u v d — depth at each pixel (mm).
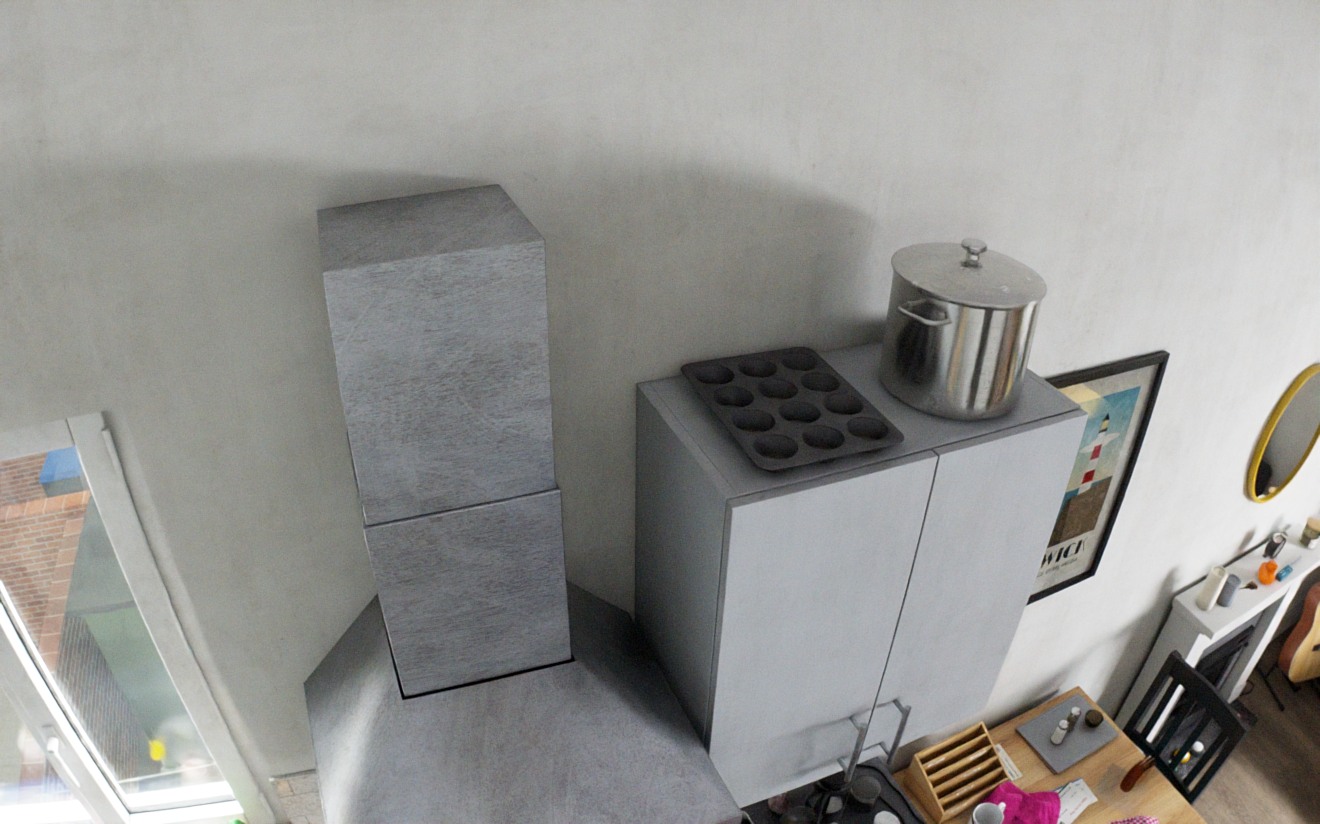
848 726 1472
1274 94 1636
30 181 856
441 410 986
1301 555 2716
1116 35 1374
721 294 1333
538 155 1120
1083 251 1602
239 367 1095
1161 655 2683
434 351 948
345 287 872
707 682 1289
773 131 1230
